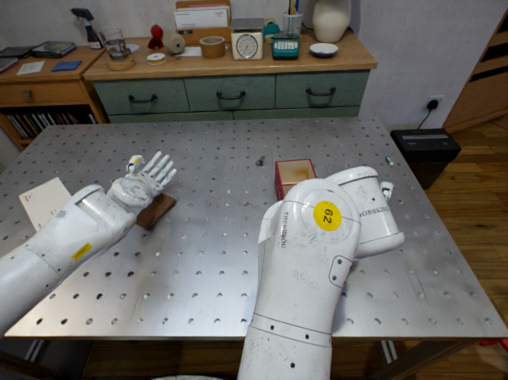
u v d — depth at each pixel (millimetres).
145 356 1103
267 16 1236
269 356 219
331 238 249
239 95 1078
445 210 1568
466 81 1465
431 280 566
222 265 607
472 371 1029
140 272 603
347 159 846
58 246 385
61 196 775
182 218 706
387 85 1477
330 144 903
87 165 874
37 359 937
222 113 1135
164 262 618
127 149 926
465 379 1013
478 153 1909
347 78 1031
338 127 971
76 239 401
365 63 980
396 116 1616
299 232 243
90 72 1011
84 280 594
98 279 595
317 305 233
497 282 1264
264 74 1018
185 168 845
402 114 1607
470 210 1562
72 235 401
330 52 1037
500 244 1401
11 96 1135
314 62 995
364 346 1100
